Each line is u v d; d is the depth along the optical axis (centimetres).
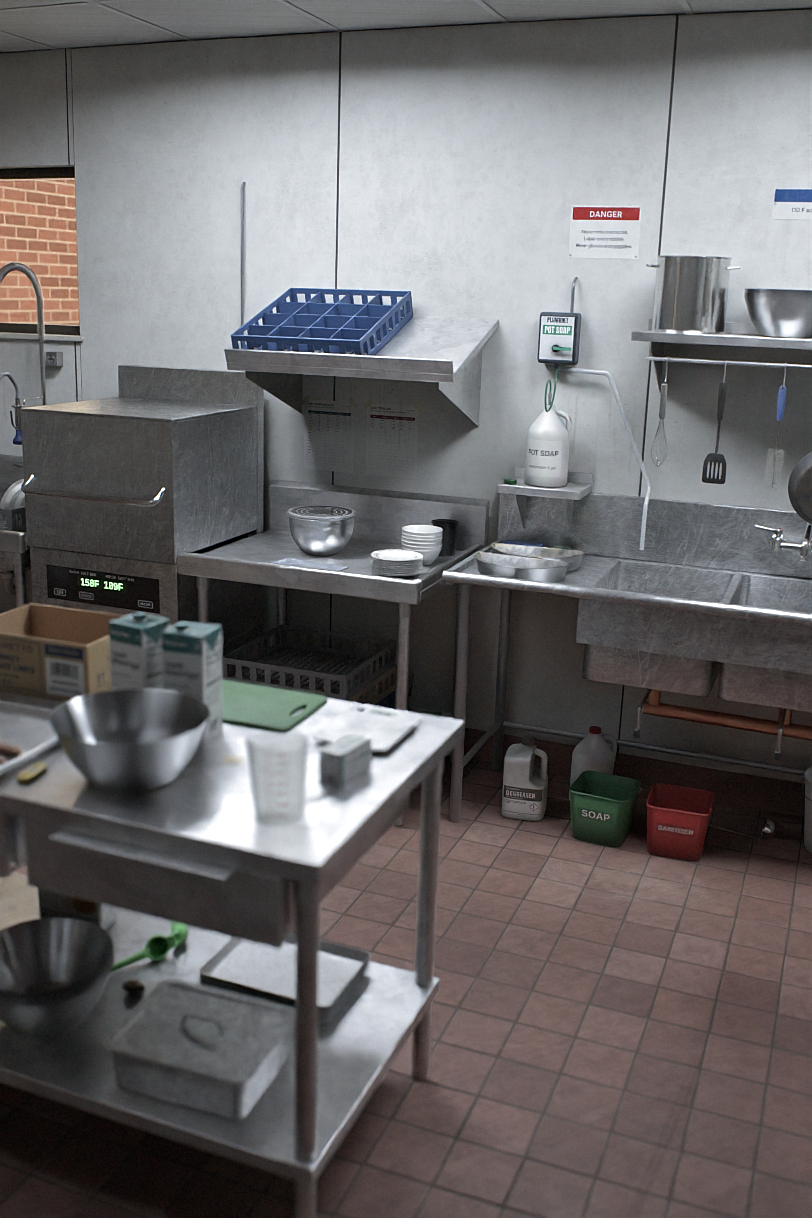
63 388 503.7
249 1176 244.1
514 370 428.8
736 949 337.3
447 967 324.1
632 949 335.9
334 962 272.2
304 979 202.5
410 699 476.2
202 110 450.2
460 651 397.3
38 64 471.8
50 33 438.0
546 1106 268.9
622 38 388.6
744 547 409.6
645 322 407.6
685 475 414.7
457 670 399.6
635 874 380.1
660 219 397.8
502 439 436.6
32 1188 238.3
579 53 394.8
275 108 439.2
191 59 447.0
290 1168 212.7
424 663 470.1
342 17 401.5
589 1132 260.4
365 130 428.4
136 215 471.3
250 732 247.3
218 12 399.1
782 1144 257.9
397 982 270.6
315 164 438.5
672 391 409.6
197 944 283.7
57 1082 232.0
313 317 423.1
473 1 374.2
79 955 262.0
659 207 396.9
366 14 396.2
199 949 281.5
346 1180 244.0
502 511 439.5
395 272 436.8
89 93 466.4
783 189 381.2
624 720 444.4
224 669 429.3
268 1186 241.7
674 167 392.1
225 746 239.3
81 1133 254.8
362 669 449.3
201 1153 250.2
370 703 438.2
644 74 388.7
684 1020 302.9
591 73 394.9
